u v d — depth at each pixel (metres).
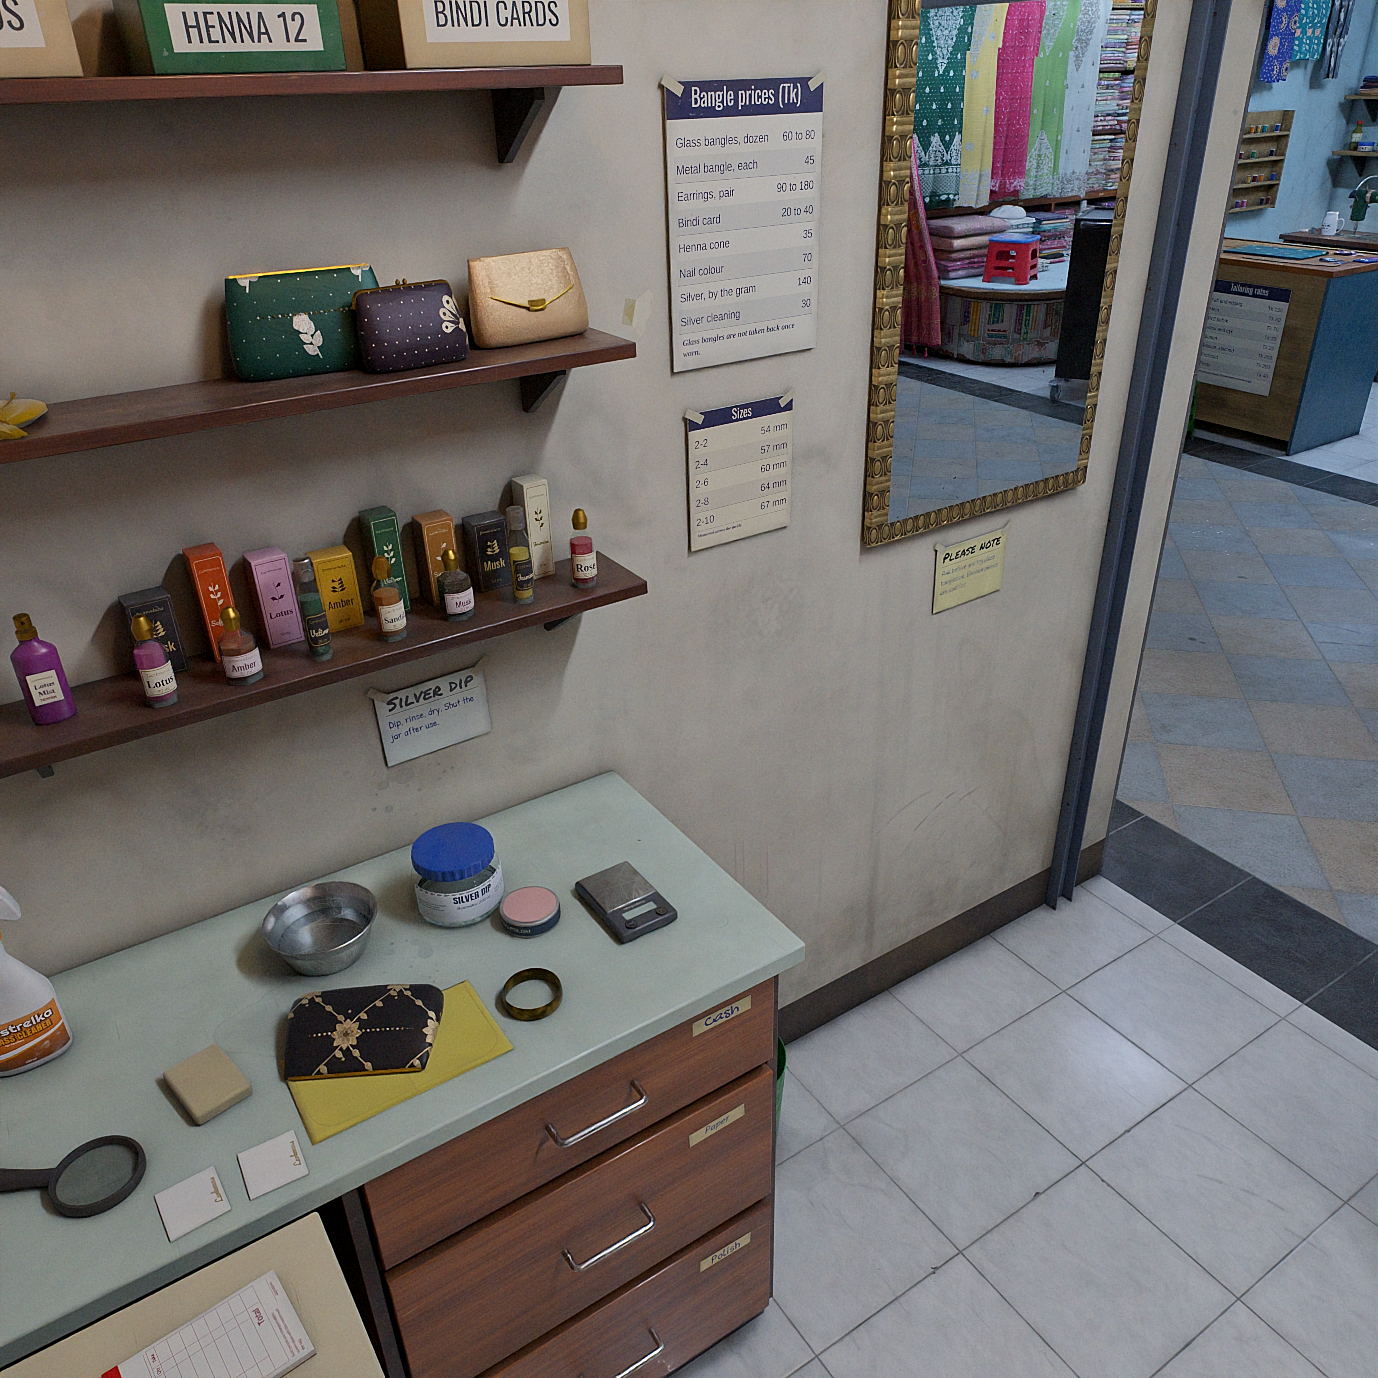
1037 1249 1.856
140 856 1.344
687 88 1.337
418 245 1.243
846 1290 1.802
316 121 1.139
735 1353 1.718
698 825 1.861
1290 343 5.305
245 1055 1.220
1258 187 6.605
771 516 1.674
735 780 1.868
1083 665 2.311
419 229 1.237
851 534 1.791
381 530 1.304
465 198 1.251
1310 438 5.512
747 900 1.427
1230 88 1.871
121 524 1.187
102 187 1.061
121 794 1.301
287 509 1.278
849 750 2.001
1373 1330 1.726
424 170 1.215
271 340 1.146
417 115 1.190
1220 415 5.706
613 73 1.152
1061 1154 2.016
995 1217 1.910
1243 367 5.525
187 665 1.242
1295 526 4.657
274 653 1.277
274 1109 1.155
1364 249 6.551
